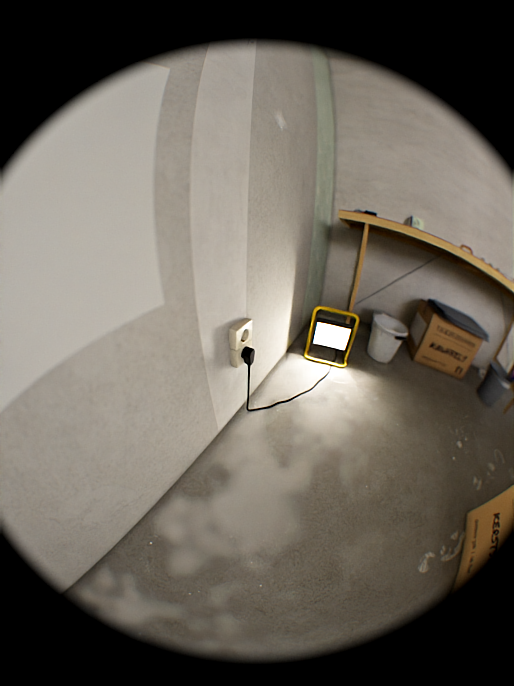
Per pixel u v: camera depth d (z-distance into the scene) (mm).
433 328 820
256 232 436
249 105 180
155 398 327
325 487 458
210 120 159
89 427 204
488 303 676
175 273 283
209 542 318
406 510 333
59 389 155
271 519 385
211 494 440
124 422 269
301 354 1016
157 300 270
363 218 637
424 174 544
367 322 1401
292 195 524
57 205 81
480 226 464
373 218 613
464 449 434
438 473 399
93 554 158
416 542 224
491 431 436
